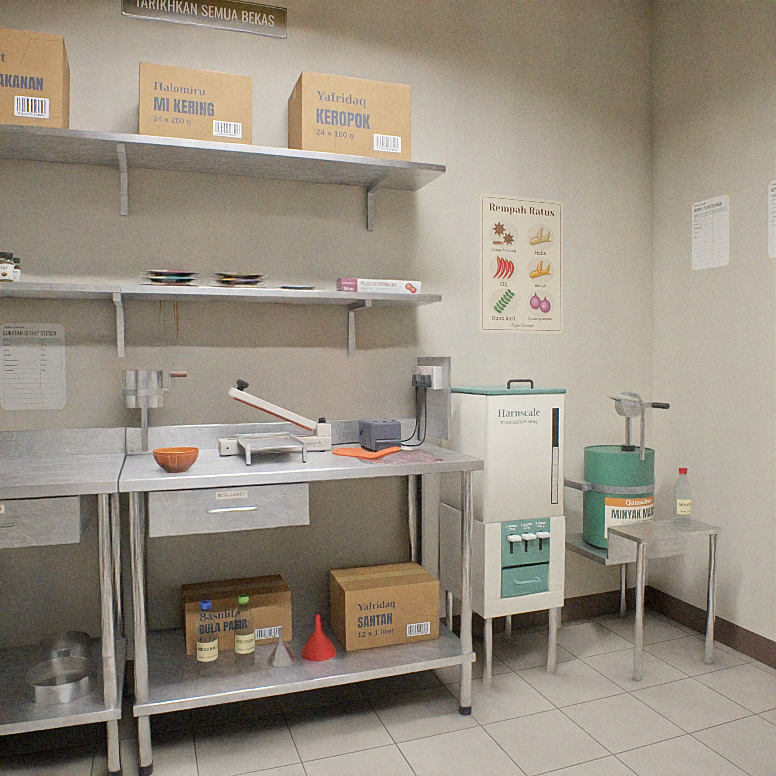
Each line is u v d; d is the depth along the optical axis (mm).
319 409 2584
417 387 2591
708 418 2809
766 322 2523
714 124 2733
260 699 2317
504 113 2809
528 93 2845
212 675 2038
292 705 2277
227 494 1898
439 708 2258
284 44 2478
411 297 2419
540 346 2914
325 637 2194
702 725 2113
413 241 2690
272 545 2541
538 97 2863
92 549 2319
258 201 2471
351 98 2285
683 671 2500
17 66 1932
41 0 2186
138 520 1833
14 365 2210
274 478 1931
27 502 1719
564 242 2936
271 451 2286
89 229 2275
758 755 1933
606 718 2175
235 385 2470
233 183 2437
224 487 1899
